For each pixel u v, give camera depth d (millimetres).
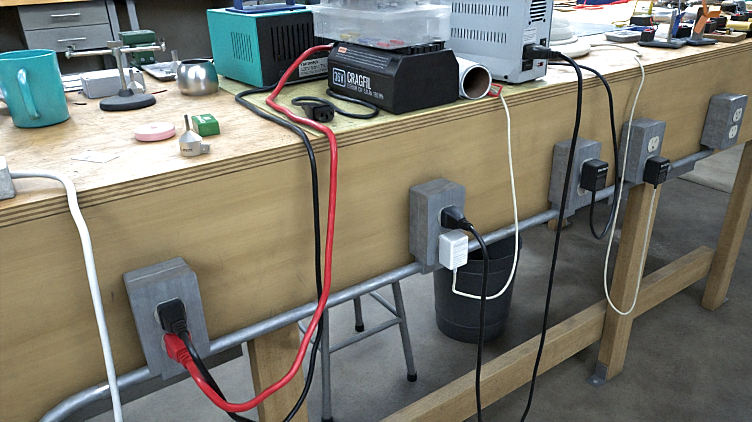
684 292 1853
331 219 696
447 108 800
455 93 814
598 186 948
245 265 701
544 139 950
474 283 1537
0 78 740
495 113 860
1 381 582
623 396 1438
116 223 592
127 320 637
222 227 664
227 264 686
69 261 578
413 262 861
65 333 602
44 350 596
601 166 933
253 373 827
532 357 1299
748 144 1537
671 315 1742
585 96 973
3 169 536
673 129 1184
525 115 901
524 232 2269
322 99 840
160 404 1459
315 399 1460
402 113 777
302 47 942
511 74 899
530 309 1791
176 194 618
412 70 755
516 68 888
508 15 871
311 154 674
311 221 735
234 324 722
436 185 813
